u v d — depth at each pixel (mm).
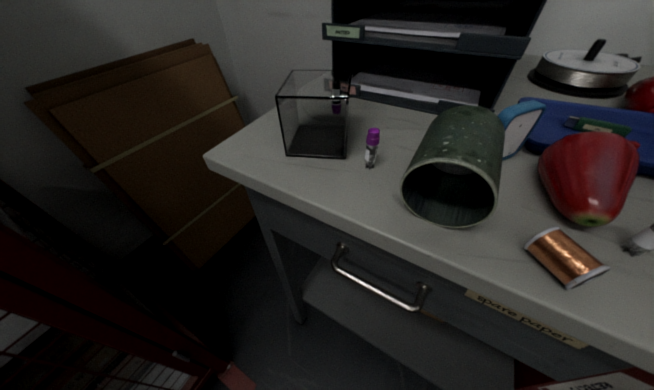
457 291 234
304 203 247
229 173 297
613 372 362
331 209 232
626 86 375
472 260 188
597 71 349
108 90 644
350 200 239
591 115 306
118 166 696
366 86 420
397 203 234
